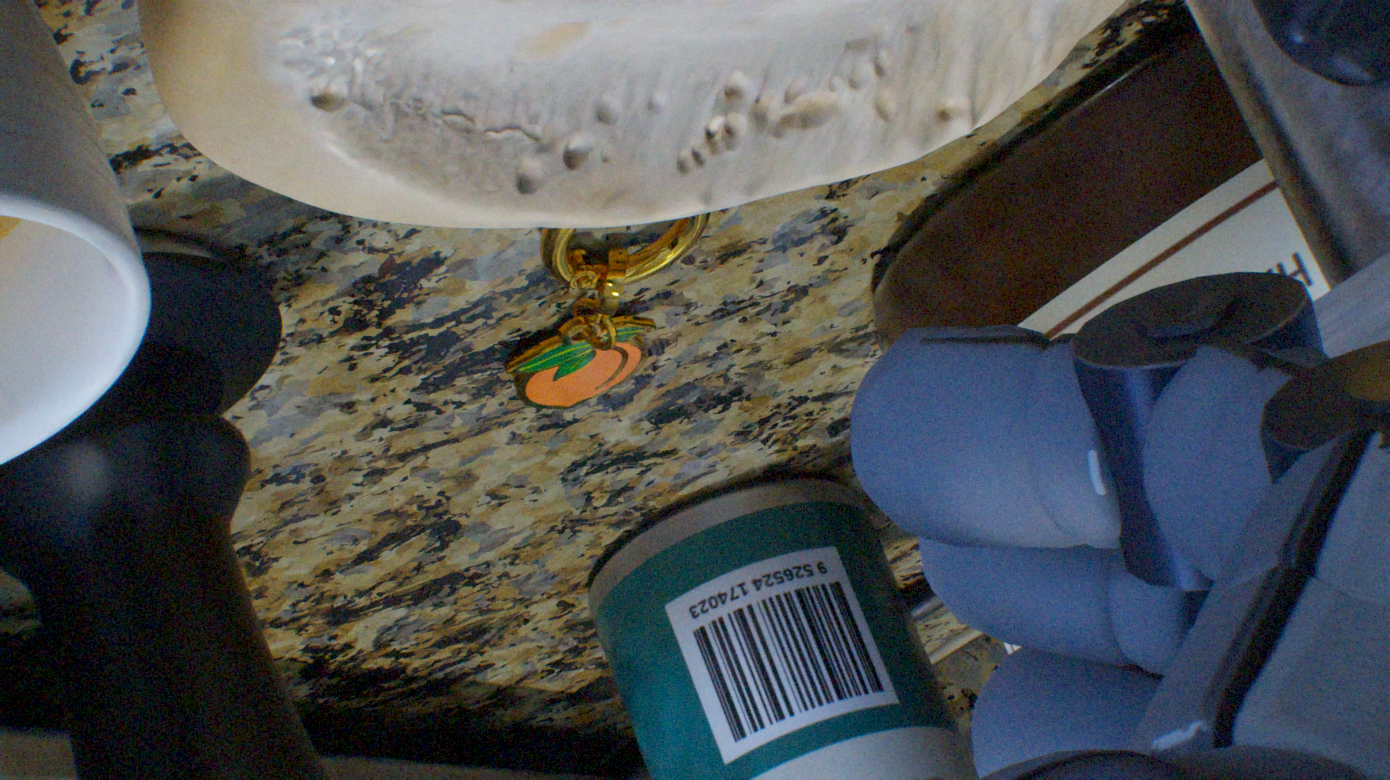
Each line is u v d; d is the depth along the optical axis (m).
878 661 0.591
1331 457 0.139
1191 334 0.162
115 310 0.352
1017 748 0.204
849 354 0.573
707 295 0.534
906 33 0.403
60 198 0.328
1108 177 0.505
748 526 0.598
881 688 0.588
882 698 0.586
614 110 0.386
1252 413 0.152
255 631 0.445
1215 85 0.497
